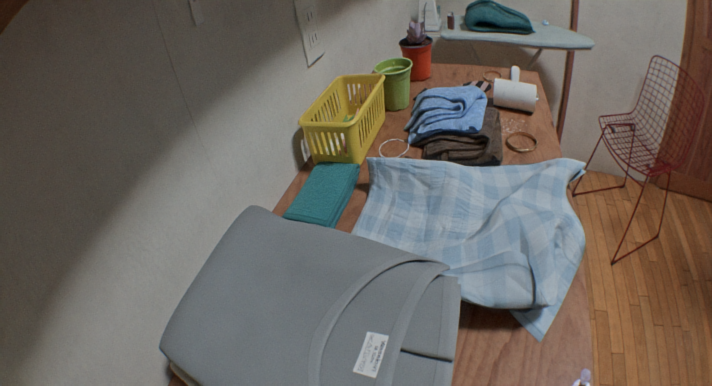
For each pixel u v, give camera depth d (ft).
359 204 1.540
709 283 2.341
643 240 3.544
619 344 2.711
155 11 0.802
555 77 4.412
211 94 1.150
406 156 1.678
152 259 0.937
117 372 0.748
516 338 0.905
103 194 0.718
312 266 0.955
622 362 2.541
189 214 1.109
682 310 2.451
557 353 0.819
